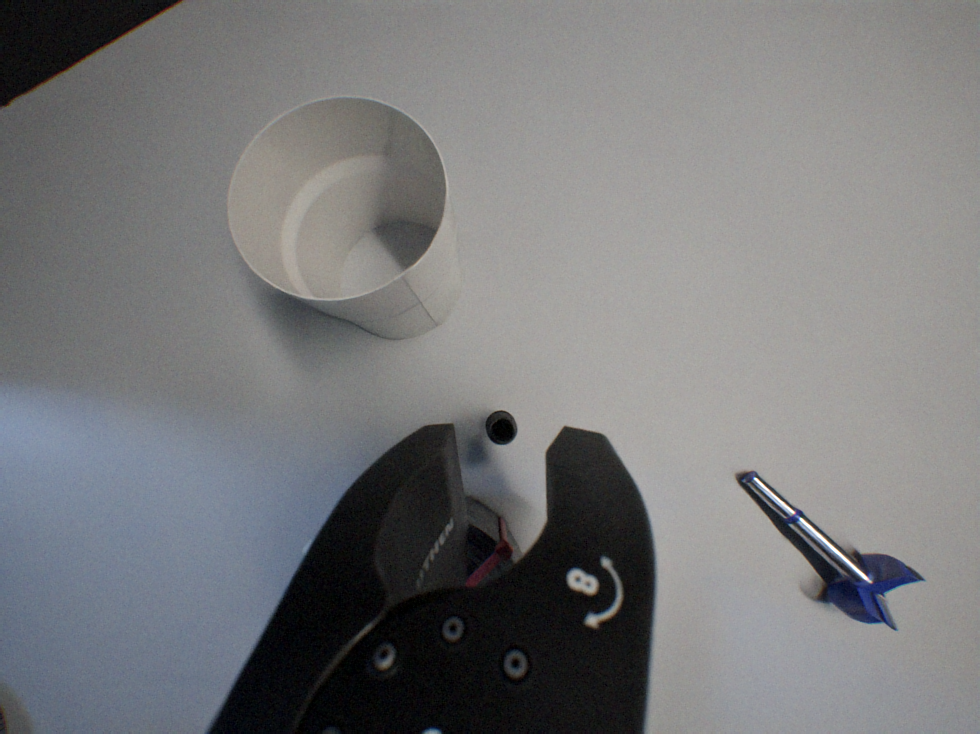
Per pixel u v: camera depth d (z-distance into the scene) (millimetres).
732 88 257
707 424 222
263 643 63
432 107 260
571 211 245
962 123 249
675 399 225
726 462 219
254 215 158
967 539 209
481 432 225
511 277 239
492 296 237
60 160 261
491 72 263
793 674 200
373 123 161
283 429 228
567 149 252
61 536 221
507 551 168
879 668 200
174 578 216
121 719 204
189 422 230
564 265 240
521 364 230
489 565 169
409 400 229
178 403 232
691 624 206
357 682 56
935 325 228
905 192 242
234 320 239
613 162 250
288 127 153
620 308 234
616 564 71
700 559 211
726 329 231
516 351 232
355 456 224
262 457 225
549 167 250
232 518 220
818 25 263
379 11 273
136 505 223
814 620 204
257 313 239
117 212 253
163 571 216
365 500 94
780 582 208
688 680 201
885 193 242
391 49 268
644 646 58
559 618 63
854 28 262
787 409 222
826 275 235
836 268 235
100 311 242
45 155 262
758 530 212
